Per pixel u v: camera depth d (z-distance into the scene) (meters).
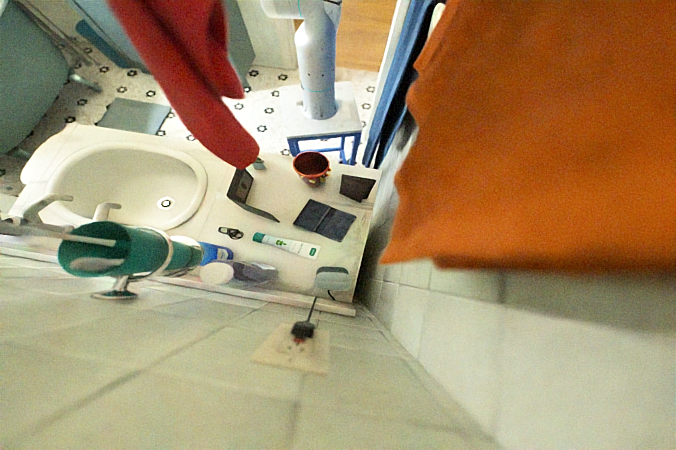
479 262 0.097
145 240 0.260
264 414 0.114
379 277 0.506
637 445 0.075
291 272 0.514
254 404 0.120
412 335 0.263
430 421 0.132
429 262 0.269
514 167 0.058
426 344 0.226
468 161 0.090
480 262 0.096
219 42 0.174
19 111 1.287
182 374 0.137
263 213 0.485
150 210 0.696
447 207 0.092
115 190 0.689
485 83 0.087
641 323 0.081
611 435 0.081
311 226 0.530
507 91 0.076
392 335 0.325
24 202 0.557
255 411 0.115
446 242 0.082
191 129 0.223
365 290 0.634
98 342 0.158
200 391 0.123
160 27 0.138
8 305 0.196
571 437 0.092
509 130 0.069
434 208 0.107
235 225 0.542
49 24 1.703
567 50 0.056
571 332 0.102
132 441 0.086
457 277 0.203
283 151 1.550
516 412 0.118
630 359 0.081
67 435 0.084
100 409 0.099
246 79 1.627
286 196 0.562
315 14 0.496
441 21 0.193
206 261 0.416
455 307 0.194
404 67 0.400
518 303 0.133
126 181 0.701
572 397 0.095
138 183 0.713
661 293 0.078
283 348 0.193
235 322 0.259
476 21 0.121
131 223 0.661
